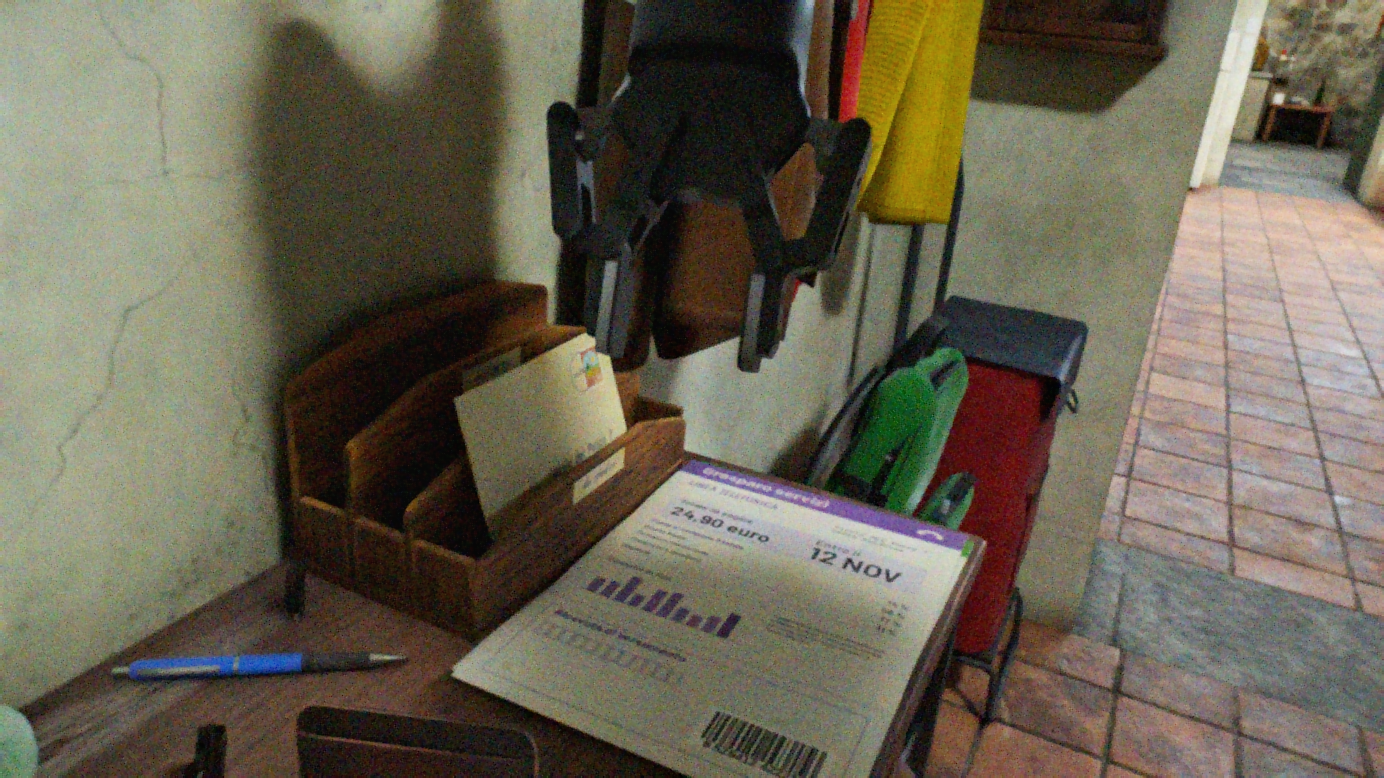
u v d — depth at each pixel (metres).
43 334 0.434
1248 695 1.807
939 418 1.195
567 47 0.737
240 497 0.556
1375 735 1.731
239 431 0.545
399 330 0.609
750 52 0.382
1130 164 1.656
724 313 0.749
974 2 1.173
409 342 0.620
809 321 1.426
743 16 0.374
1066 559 1.911
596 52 0.773
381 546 0.542
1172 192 1.638
